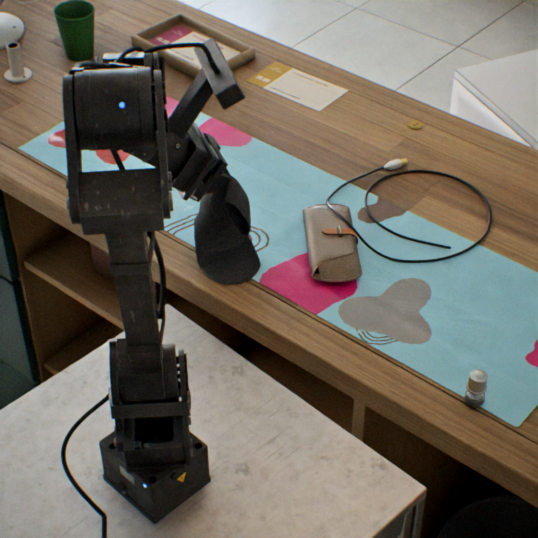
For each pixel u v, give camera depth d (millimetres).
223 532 1276
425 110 1877
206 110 1880
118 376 1195
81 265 1981
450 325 1480
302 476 1336
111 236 941
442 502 1996
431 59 3810
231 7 4097
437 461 1869
